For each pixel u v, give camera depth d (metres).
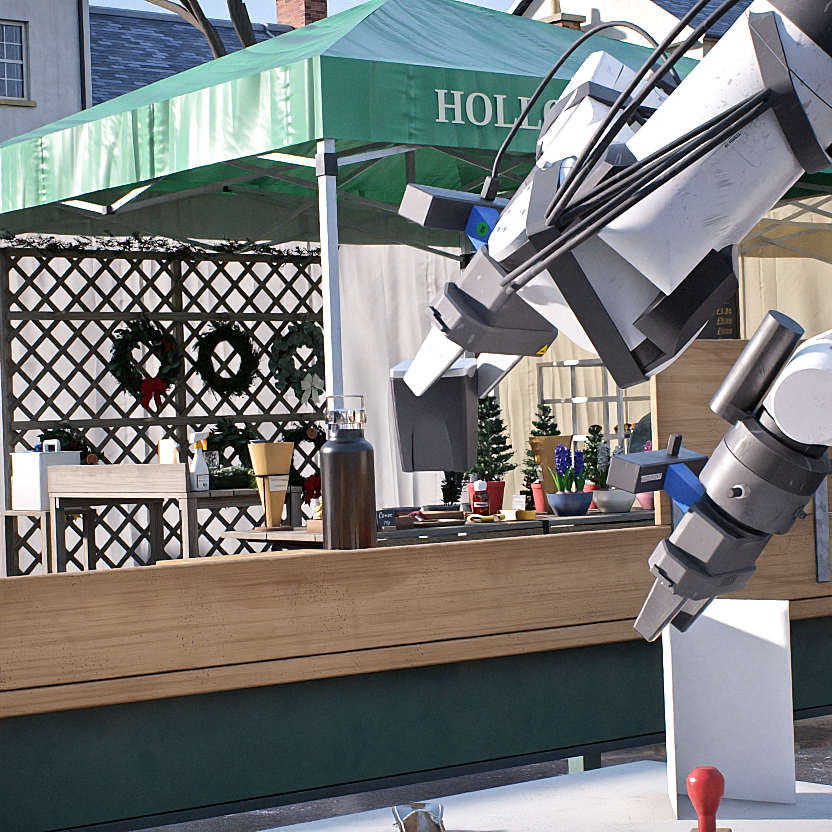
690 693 1.869
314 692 2.276
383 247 10.618
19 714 2.023
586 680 2.520
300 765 2.262
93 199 9.607
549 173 1.251
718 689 1.853
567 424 11.362
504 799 1.884
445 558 2.348
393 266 10.662
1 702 2.011
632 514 7.683
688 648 1.870
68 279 9.533
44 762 2.075
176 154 7.483
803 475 1.686
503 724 2.438
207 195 9.984
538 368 11.092
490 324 1.543
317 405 10.339
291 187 10.301
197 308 9.947
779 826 1.714
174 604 2.132
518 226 1.242
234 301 10.069
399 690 2.347
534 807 1.839
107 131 7.885
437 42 7.901
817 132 1.190
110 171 7.870
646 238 1.202
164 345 9.594
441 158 10.464
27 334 9.389
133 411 9.554
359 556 2.276
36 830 2.068
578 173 1.181
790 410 1.648
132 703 2.138
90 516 8.698
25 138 8.907
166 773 2.160
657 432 2.557
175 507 9.825
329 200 6.776
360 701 2.314
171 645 2.128
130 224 9.684
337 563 2.258
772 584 2.673
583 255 1.242
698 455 1.820
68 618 2.058
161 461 8.527
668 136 1.200
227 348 10.040
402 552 2.312
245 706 2.222
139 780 2.141
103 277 9.641
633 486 1.731
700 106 1.192
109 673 2.084
